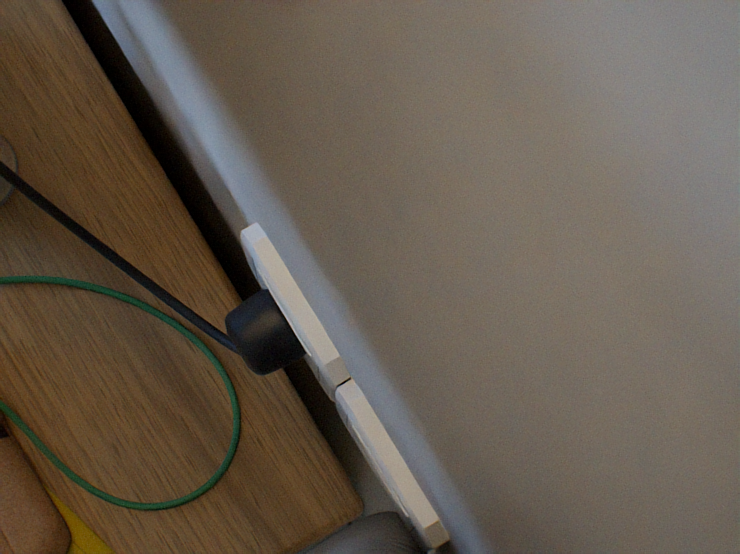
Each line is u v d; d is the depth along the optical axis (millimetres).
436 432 563
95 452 983
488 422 431
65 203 1009
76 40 1027
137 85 1099
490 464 475
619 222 215
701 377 220
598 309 252
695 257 194
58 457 982
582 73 195
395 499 813
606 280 238
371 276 491
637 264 218
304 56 381
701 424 233
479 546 646
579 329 272
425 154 311
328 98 382
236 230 971
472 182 286
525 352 328
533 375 334
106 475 980
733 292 188
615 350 256
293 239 661
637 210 205
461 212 310
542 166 236
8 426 985
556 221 246
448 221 327
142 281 946
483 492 531
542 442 369
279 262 777
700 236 188
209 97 660
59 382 990
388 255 433
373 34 295
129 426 985
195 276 1001
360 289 537
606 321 251
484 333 360
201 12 523
